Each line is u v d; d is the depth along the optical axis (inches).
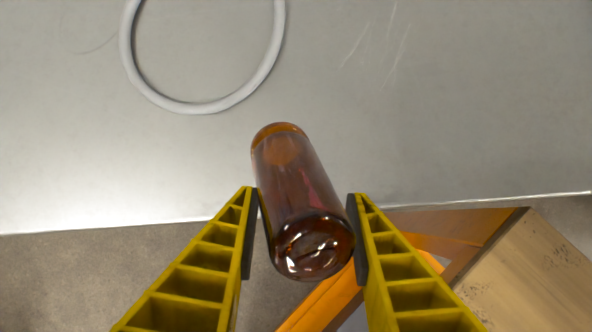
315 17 11.46
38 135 11.46
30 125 11.49
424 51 11.26
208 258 4.11
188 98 11.39
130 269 42.50
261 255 42.13
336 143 11.13
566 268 11.98
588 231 41.14
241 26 11.52
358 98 11.21
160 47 11.55
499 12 11.28
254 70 11.39
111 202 11.21
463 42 11.24
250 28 11.50
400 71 11.24
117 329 3.07
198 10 11.61
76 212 11.22
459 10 11.33
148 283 42.30
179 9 11.63
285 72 11.35
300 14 11.49
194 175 11.19
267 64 11.08
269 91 11.32
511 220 12.41
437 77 11.18
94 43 11.63
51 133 11.45
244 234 4.34
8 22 11.79
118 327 3.09
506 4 11.29
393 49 11.30
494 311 11.95
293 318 36.15
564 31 11.17
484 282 12.03
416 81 11.20
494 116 11.03
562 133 10.93
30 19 11.77
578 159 10.85
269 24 11.49
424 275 3.98
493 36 11.23
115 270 42.55
